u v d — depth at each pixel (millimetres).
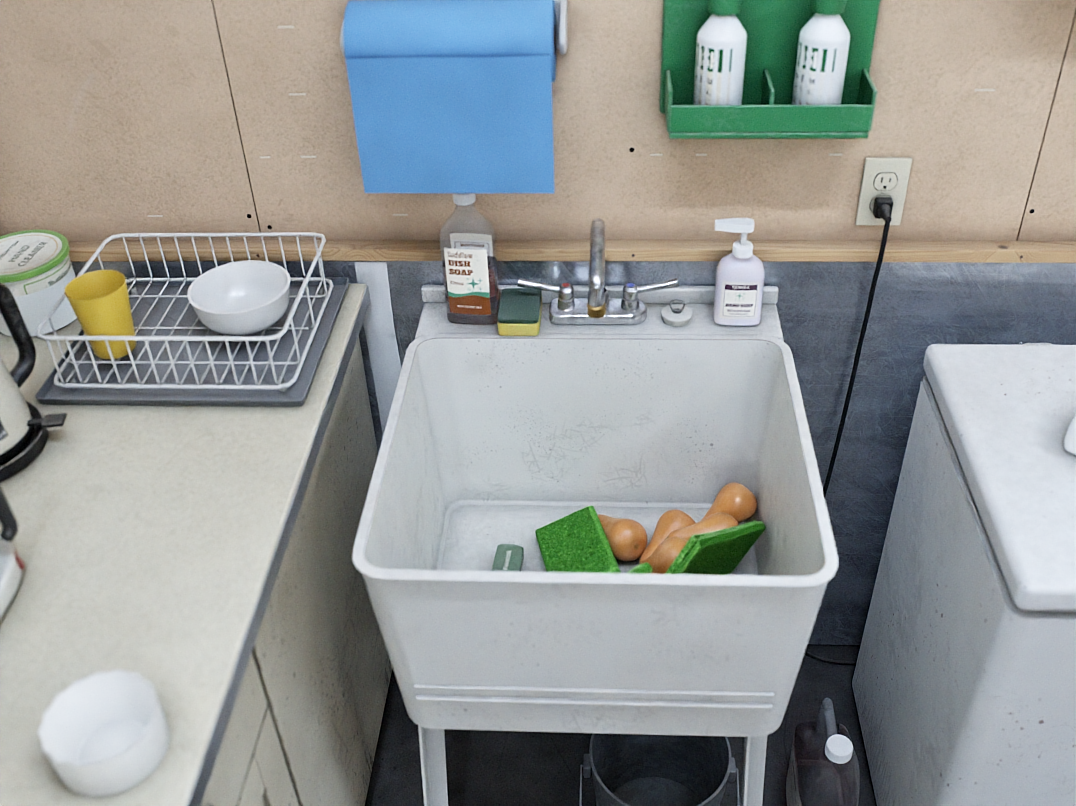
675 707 1449
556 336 1687
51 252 1637
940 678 1571
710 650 1361
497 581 1282
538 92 1452
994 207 1665
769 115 1490
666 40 1522
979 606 1409
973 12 1486
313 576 1550
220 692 1111
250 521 1314
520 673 1414
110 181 1717
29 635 1178
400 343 1845
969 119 1581
